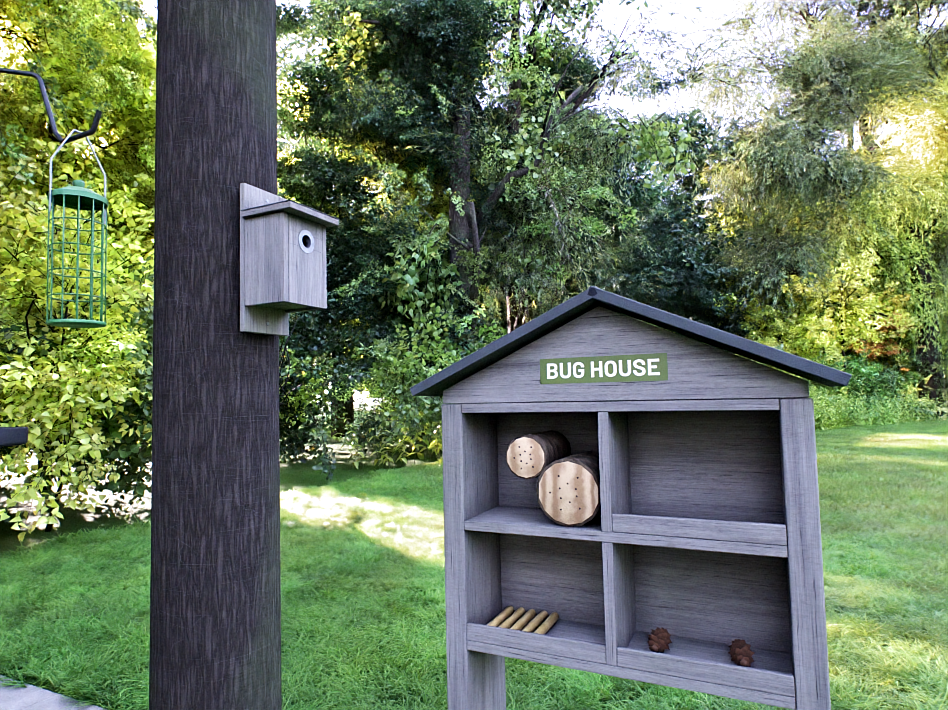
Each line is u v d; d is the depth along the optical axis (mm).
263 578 1475
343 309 12827
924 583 3208
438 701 2065
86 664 2393
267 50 1581
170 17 1490
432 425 9211
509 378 1111
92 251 929
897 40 18408
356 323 12840
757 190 18054
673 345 986
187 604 1385
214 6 1481
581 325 1055
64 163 7555
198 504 1402
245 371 1463
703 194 20150
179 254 1441
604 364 1034
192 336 1424
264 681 1461
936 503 5236
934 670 2245
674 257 18503
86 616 2973
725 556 1091
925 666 2265
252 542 1453
